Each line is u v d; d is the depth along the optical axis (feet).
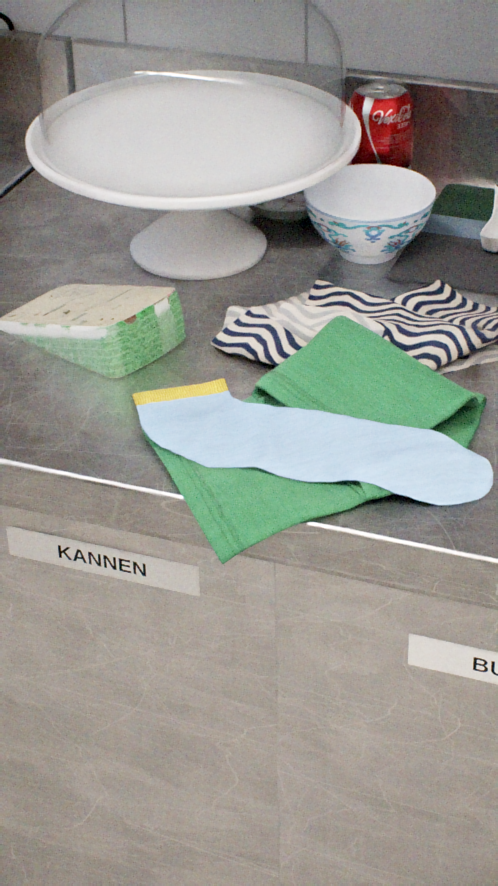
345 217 4.661
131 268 4.860
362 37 5.257
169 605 4.273
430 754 4.116
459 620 3.849
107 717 4.595
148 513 3.921
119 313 4.337
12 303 4.689
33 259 4.922
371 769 4.219
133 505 3.924
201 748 4.524
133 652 4.417
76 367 4.376
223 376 4.322
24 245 5.004
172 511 3.890
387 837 4.334
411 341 4.314
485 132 5.210
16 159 5.561
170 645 4.351
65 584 4.370
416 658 3.959
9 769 4.876
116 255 4.934
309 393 4.114
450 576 3.694
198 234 4.813
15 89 5.754
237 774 4.528
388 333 4.349
